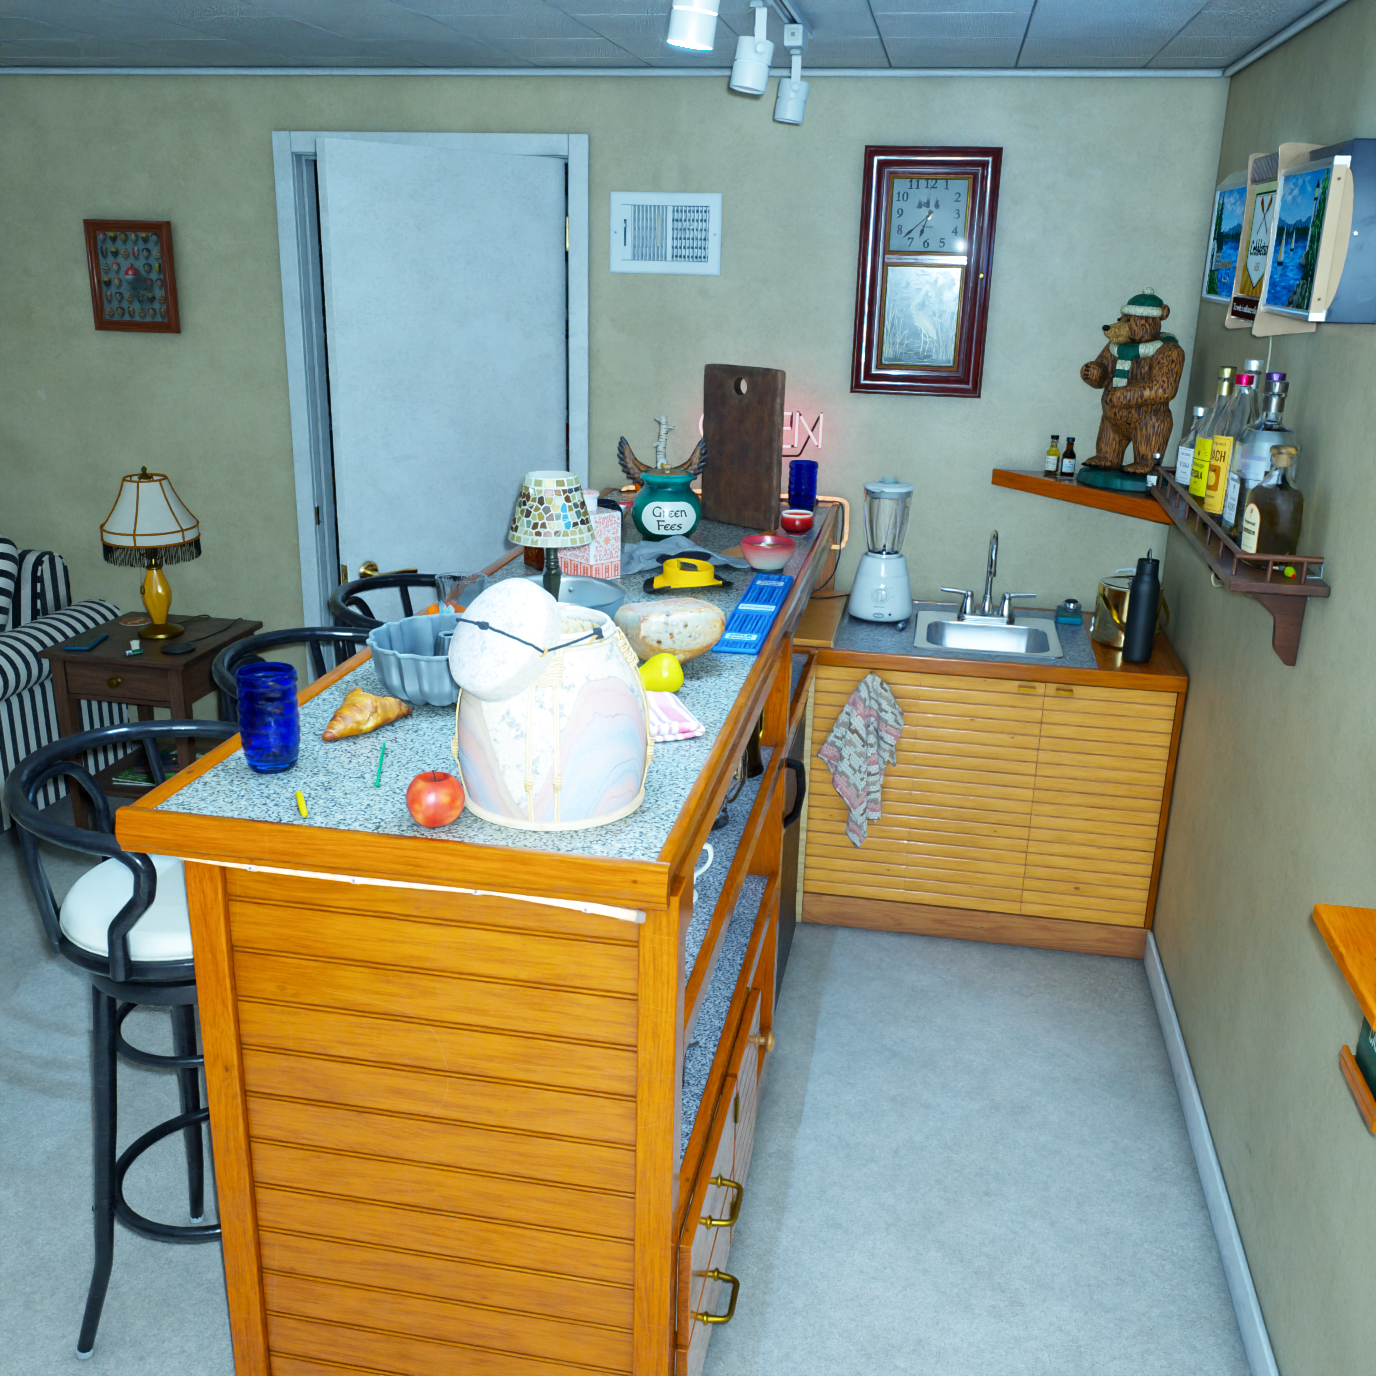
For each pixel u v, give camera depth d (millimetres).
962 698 3421
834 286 3732
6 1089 2889
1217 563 2340
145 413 4236
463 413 3671
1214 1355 2267
